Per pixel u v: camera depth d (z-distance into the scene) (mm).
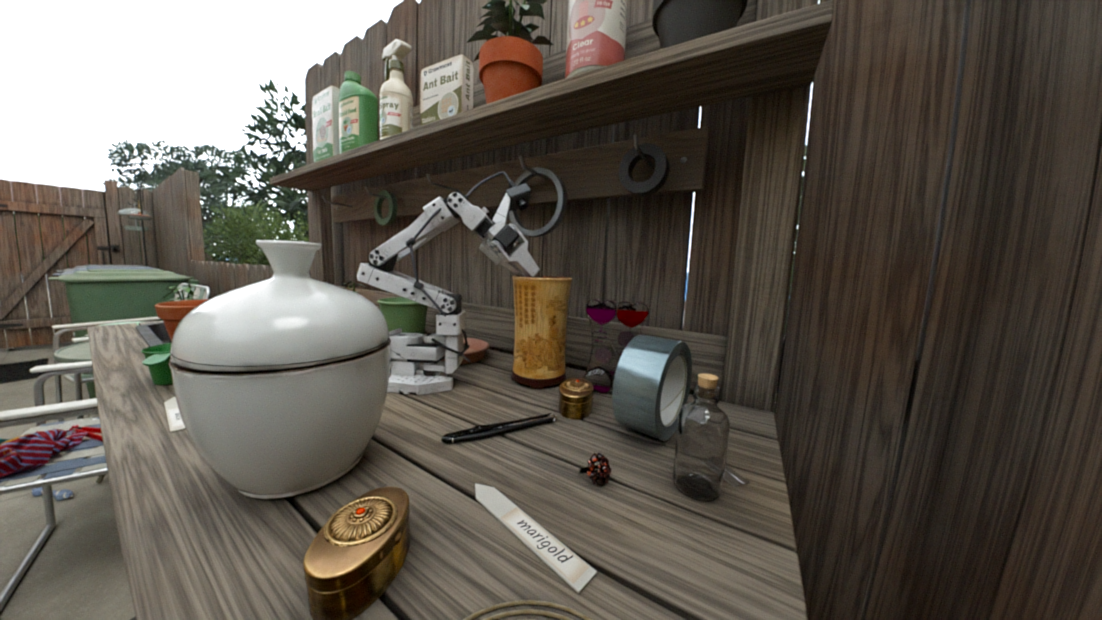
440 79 629
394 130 695
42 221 3000
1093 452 219
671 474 291
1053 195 277
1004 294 327
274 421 206
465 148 650
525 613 166
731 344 454
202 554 187
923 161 388
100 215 3305
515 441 343
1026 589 254
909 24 383
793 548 214
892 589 432
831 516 467
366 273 437
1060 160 272
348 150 789
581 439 346
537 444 333
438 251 893
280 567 183
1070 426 240
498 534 218
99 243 3318
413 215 863
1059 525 236
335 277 1231
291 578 177
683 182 487
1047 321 272
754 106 416
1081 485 224
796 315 473
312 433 222
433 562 194
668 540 218
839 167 433
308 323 218
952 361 387
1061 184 269
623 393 331
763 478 287
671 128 545
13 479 771
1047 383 265
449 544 208
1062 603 222
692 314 551
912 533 417
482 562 196
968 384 367
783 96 399
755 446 342
